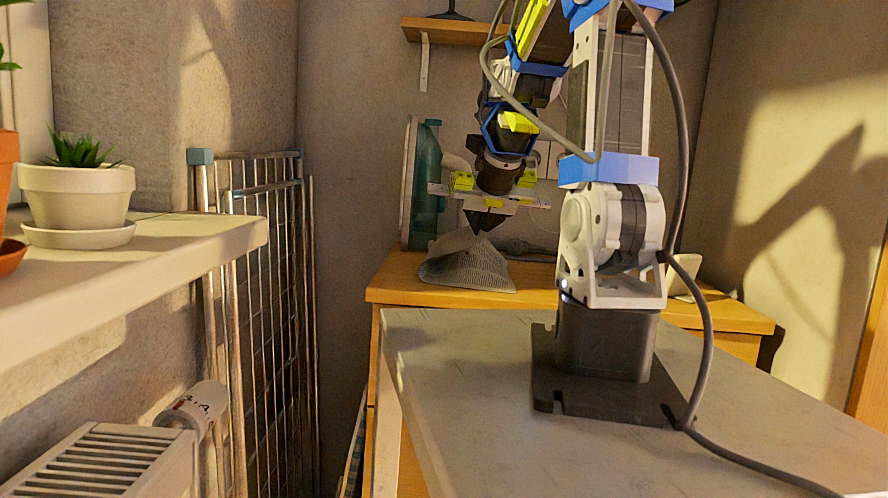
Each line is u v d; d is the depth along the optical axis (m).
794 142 0.826
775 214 0.860
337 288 1.266
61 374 0.517
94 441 0.477
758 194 0.912
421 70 1.169
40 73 0.645
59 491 0.410
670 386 0.493
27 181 0.438
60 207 0.445
